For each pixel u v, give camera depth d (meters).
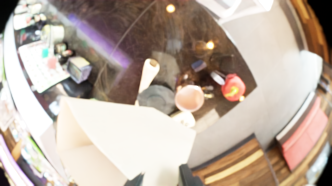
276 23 0.579
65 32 0.298
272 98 1.078
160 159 0.087
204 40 0.306
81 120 0.075
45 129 0.165
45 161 0.277
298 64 0.701
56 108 0.239
